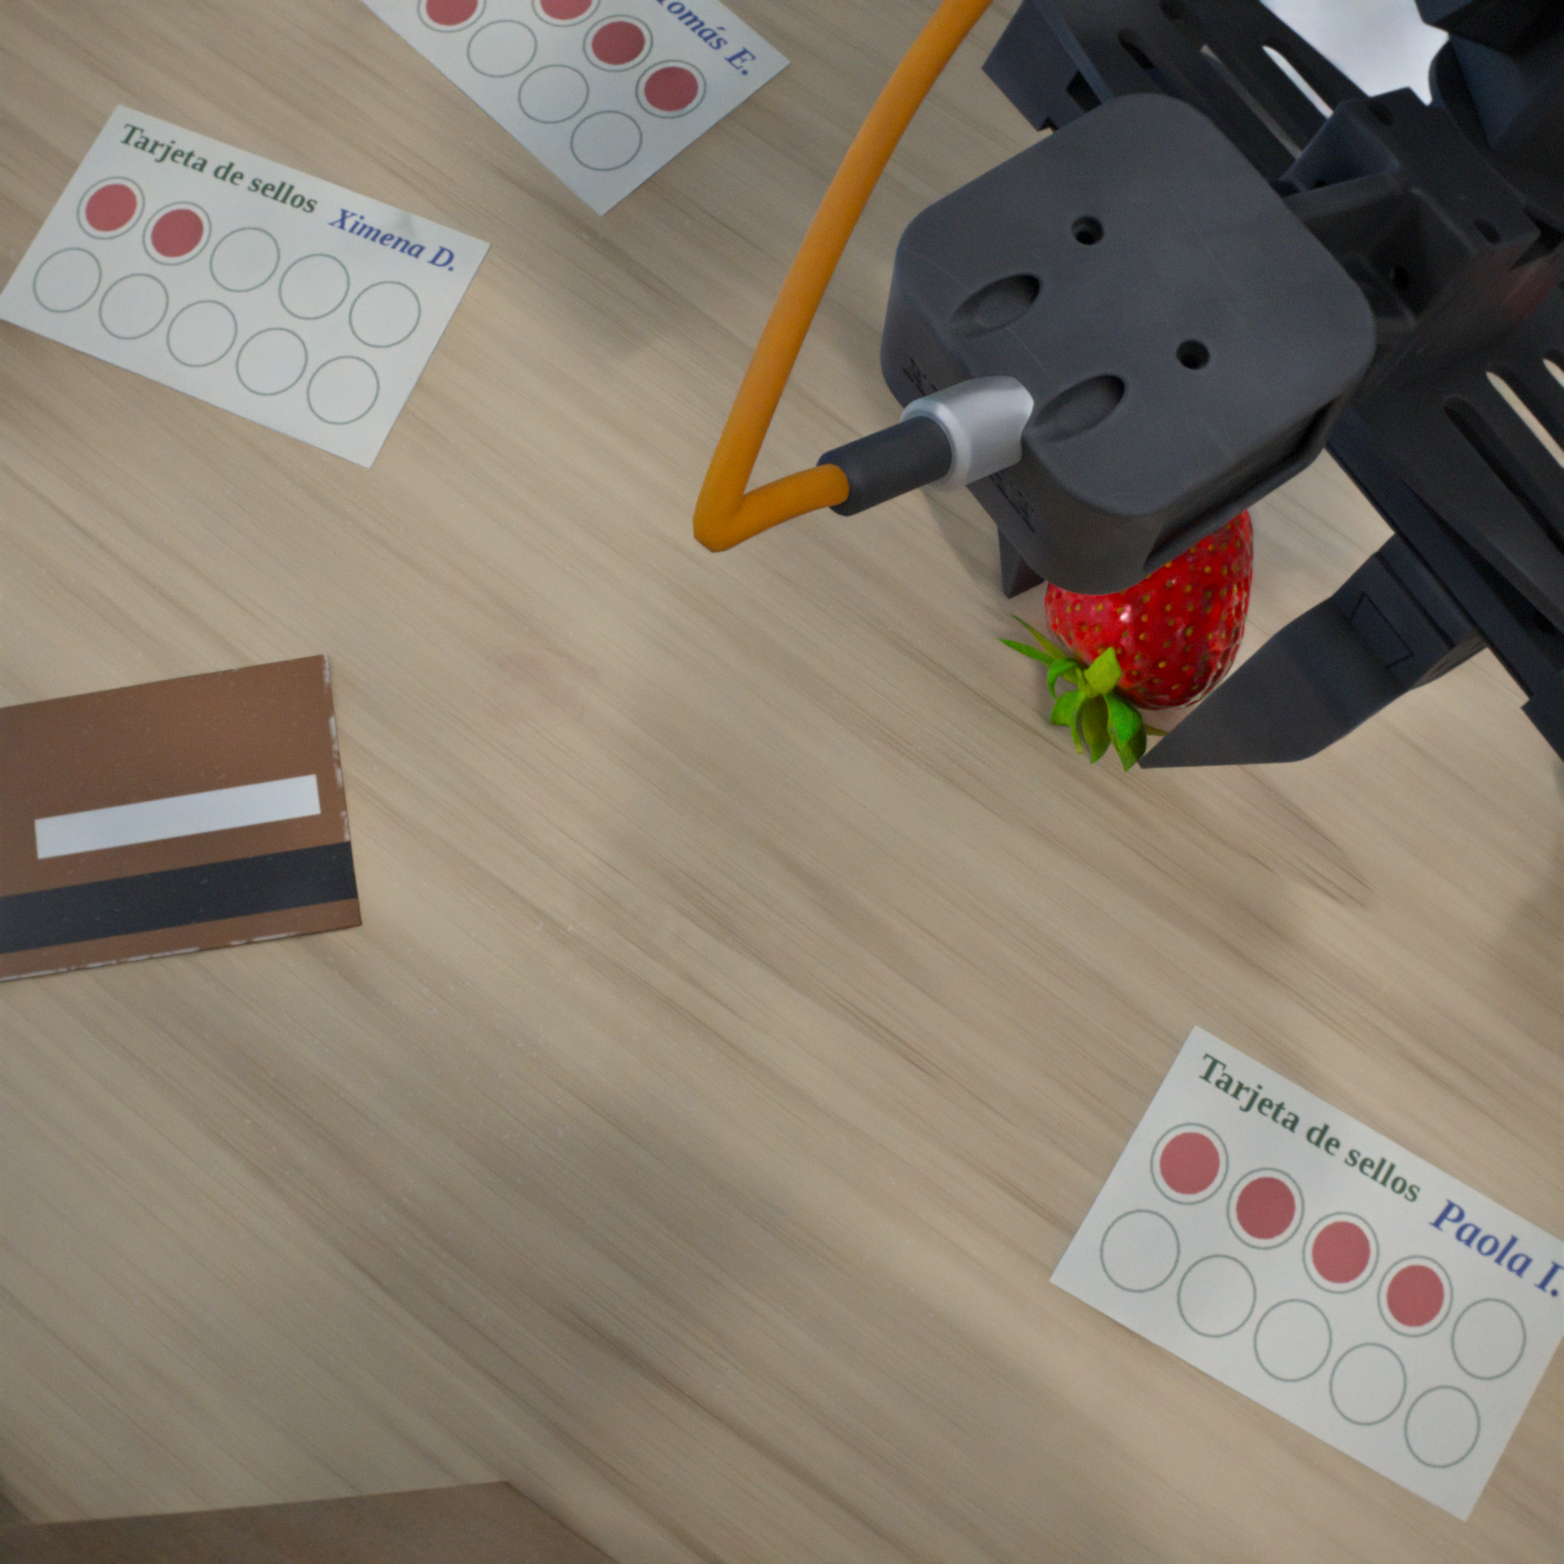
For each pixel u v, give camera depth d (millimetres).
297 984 428
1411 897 440
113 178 476
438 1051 426
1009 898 438
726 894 436
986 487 284
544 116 483
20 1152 417
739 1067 427
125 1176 417
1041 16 362
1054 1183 422
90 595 449
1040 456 265
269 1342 409
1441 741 449
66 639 446
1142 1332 414
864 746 445
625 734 444
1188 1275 417
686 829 439
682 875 437
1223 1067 429
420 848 437
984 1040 430
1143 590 417
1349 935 437
